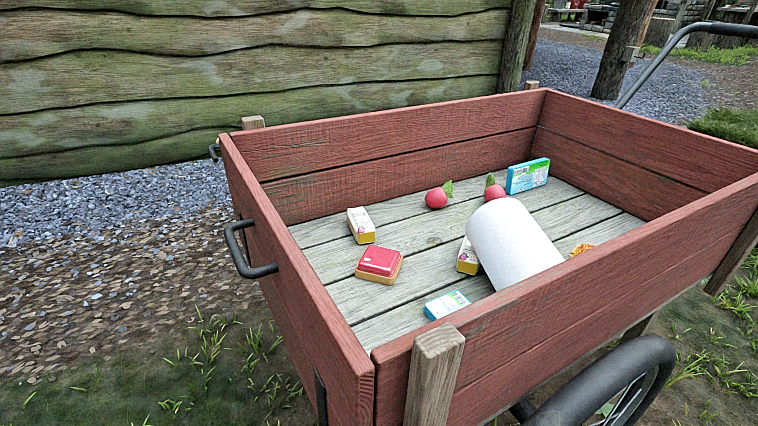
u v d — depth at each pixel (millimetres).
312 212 886
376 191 955
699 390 1001
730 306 1263
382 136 882
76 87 1663
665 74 4595
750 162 746
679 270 644
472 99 974
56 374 969
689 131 823
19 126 1646
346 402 345
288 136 765
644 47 6470
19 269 1292
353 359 307
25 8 1480
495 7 2386
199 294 1222
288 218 860
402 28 2188
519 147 1163
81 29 1578
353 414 334
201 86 1876
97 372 960
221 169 1990
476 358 393
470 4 2299
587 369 480
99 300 1187
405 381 338
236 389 952
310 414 906
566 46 6234
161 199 1723
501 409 527
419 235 864
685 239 572
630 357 486
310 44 2002
